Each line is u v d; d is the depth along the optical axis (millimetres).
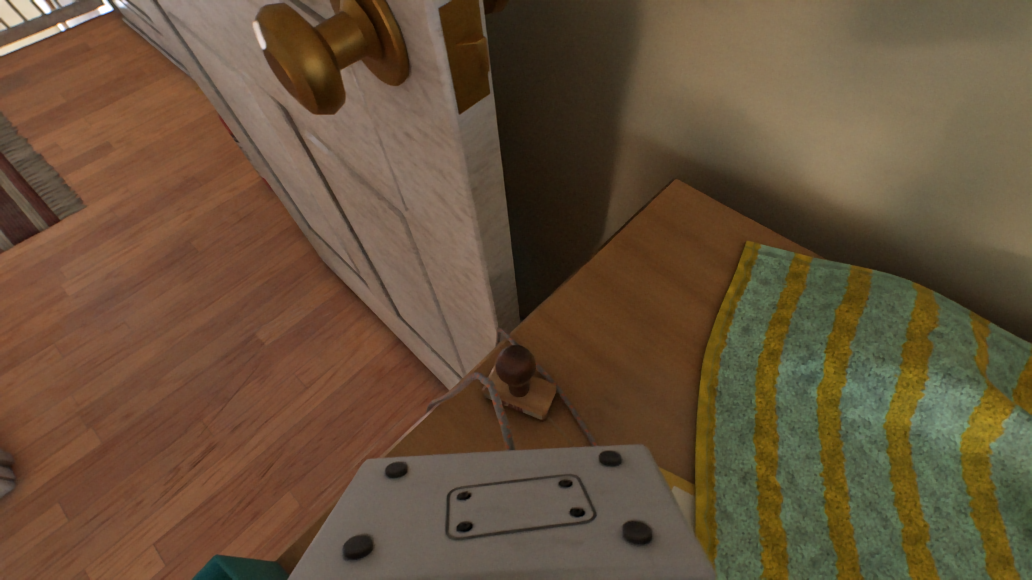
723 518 290
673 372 345
